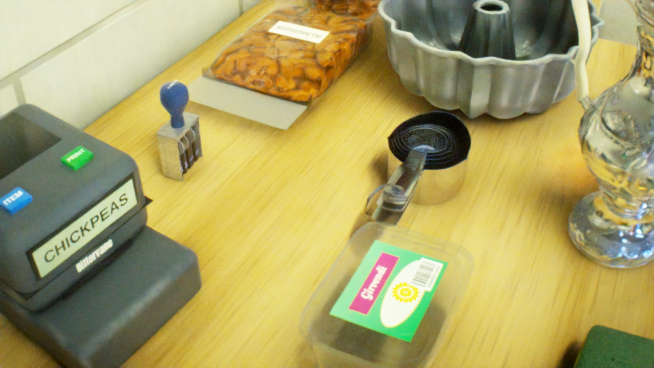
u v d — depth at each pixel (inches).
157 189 24.23
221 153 26.23
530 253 20.39
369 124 27.78
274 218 22.74
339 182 24.43
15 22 23.84
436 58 25.93
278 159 25.81
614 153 17.75
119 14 29.08
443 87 26.51
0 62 23.49
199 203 23.51
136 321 16.75
